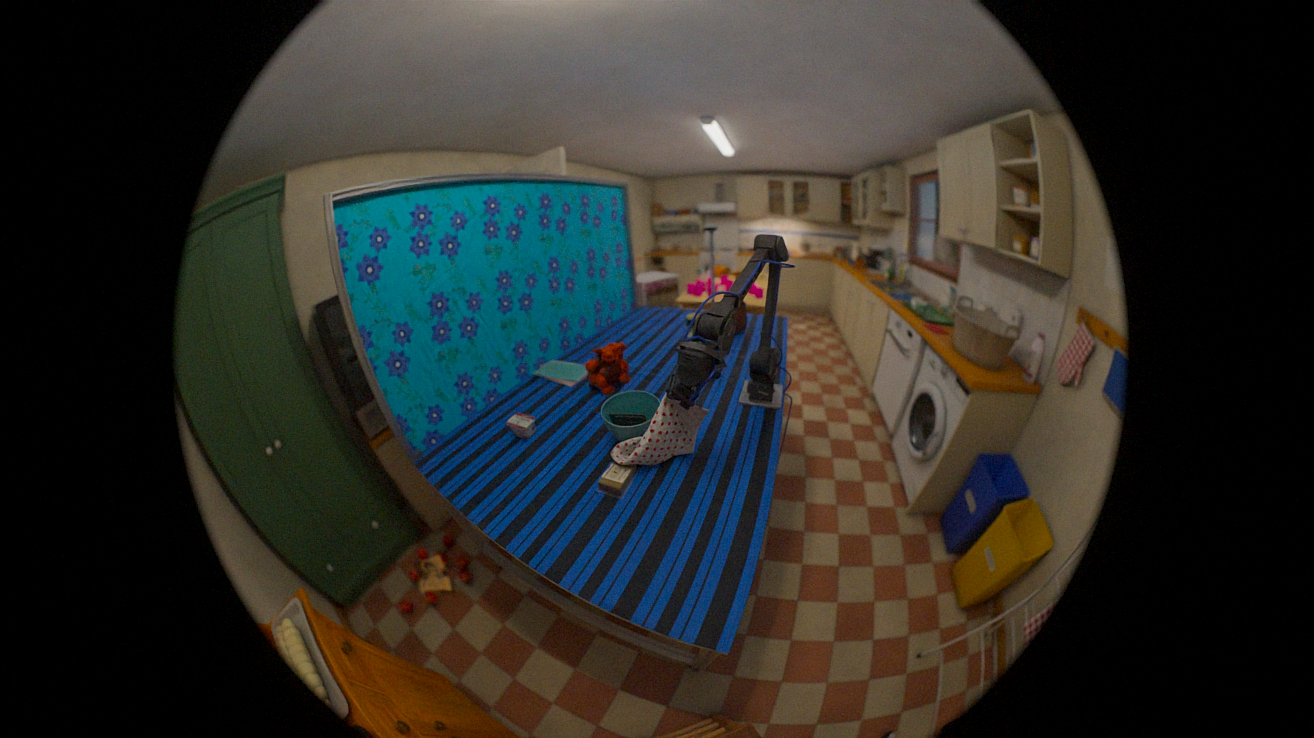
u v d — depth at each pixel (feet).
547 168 5.142
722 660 2.282
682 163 11.697
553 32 2.001
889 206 7.128
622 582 1.591
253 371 1.252
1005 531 1.276
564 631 2.769
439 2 0.799
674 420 2.535
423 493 3.875
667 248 15.787
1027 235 1.678
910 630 1.645
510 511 2.149
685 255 15.295
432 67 1.807
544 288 4.583
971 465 2.668
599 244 5.788
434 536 3.997
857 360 8.244
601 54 2.746
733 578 1.540
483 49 1.911
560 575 1.629
